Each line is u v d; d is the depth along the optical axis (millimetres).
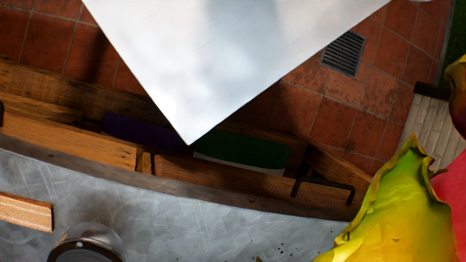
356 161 1504
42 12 983
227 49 417
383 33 1379
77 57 1068
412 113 1497
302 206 426
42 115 767
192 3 390
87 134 496
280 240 389
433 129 1343
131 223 332
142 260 347
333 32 450
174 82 409
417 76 1496
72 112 880
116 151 465
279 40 432
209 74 419
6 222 290
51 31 1013
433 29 1462
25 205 284
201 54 410
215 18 403
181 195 343
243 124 1131
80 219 315
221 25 407
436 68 1524
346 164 985
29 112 753
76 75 1083
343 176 943
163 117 1013
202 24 400
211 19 402
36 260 310
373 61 1400
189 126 429
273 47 433
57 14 1004
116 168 350
